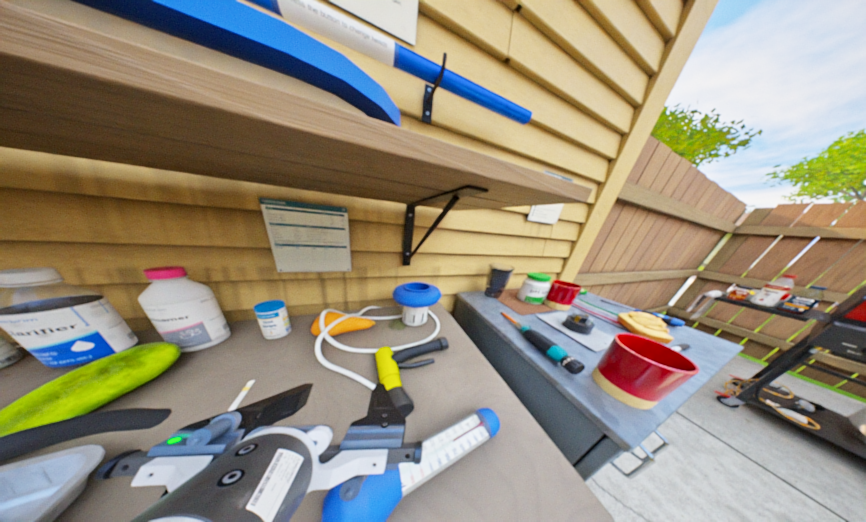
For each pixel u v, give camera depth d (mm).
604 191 686
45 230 269
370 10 290
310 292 457
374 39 264
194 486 72
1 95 82
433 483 180
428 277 583
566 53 443
